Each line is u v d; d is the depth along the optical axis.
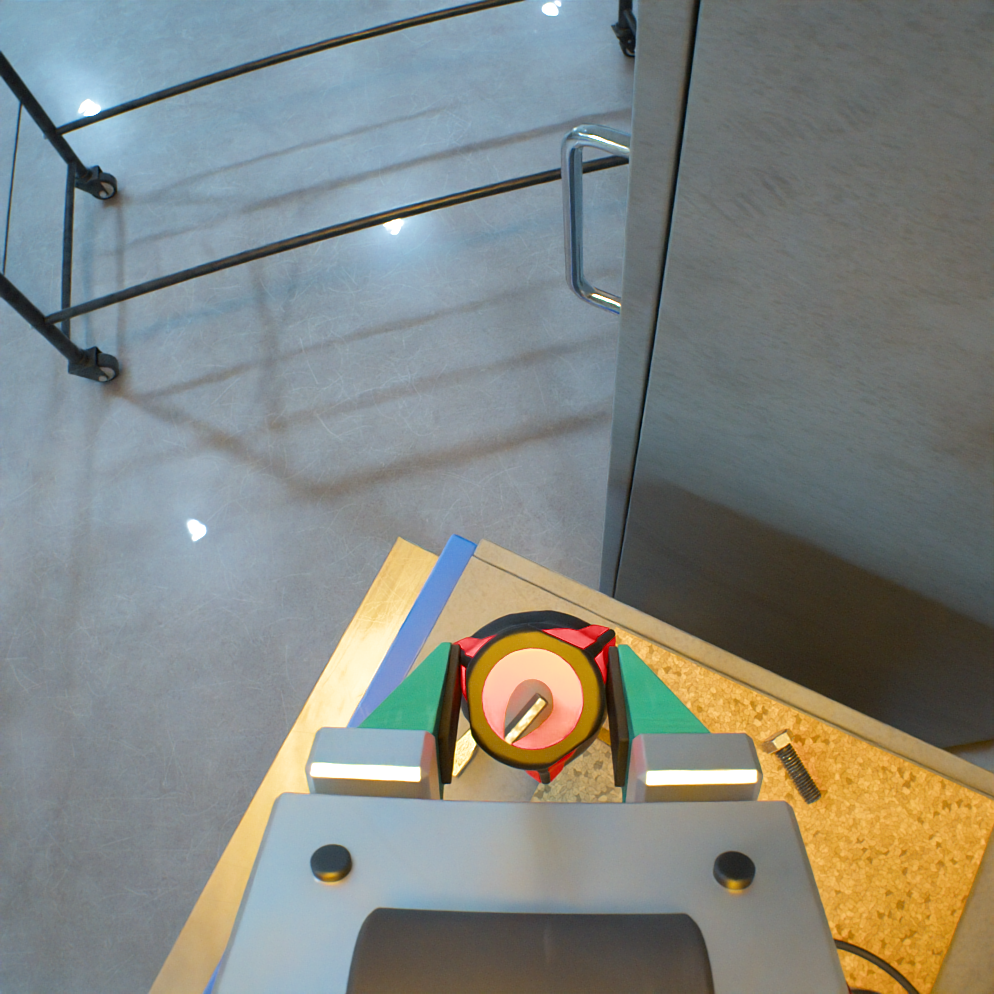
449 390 1.408
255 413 1.426
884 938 0.353
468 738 0.399
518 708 0.120
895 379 0.314
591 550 1.288
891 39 0.188
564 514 1.312
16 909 1.154
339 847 0.114
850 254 0.266
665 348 0.381
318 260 1.533
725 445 0.438
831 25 0.194
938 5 0.174
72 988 1.106
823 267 0.279
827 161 0.236
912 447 0.350
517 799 0.396
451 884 0.111
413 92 1.674
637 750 0.137
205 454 1.407
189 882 1.155
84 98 1.787
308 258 1.537
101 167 1.691
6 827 1.202
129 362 1.492
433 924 0.093
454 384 1.411
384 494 1.351
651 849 0.116
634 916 0.096
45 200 1.675
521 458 1.352
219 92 1.737
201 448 1.412
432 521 1.327
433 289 1.485
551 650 0.156
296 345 1.468
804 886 0.108
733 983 0.096
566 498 1.321
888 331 0.291
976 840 0.364
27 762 1.238
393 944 0.089
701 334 0.356
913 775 0.379
